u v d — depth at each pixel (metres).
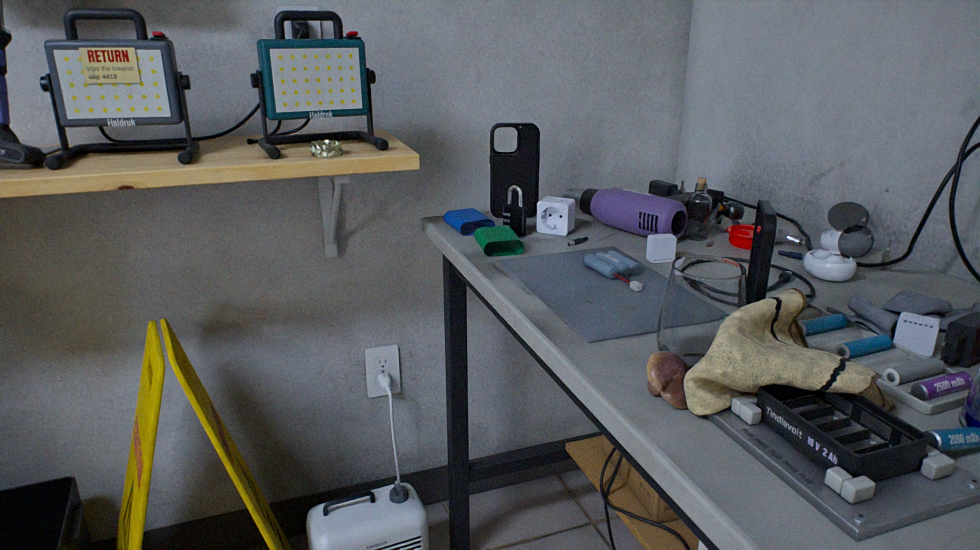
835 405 0.645
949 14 0.989
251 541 1.561
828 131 1.213
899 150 1.088
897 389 0.689
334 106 1.133
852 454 0.539
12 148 0.968
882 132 1.113
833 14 1.174
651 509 1.293
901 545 0.504
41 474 1.352
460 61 1.376
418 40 1.334
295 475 1.549
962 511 0.539
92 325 1.295
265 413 1.475
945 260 1.039
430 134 1.403
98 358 1.318
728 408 0.656
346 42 1.112
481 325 1.592
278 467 1.528
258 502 1.300
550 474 1.810
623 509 1.309
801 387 0.620
